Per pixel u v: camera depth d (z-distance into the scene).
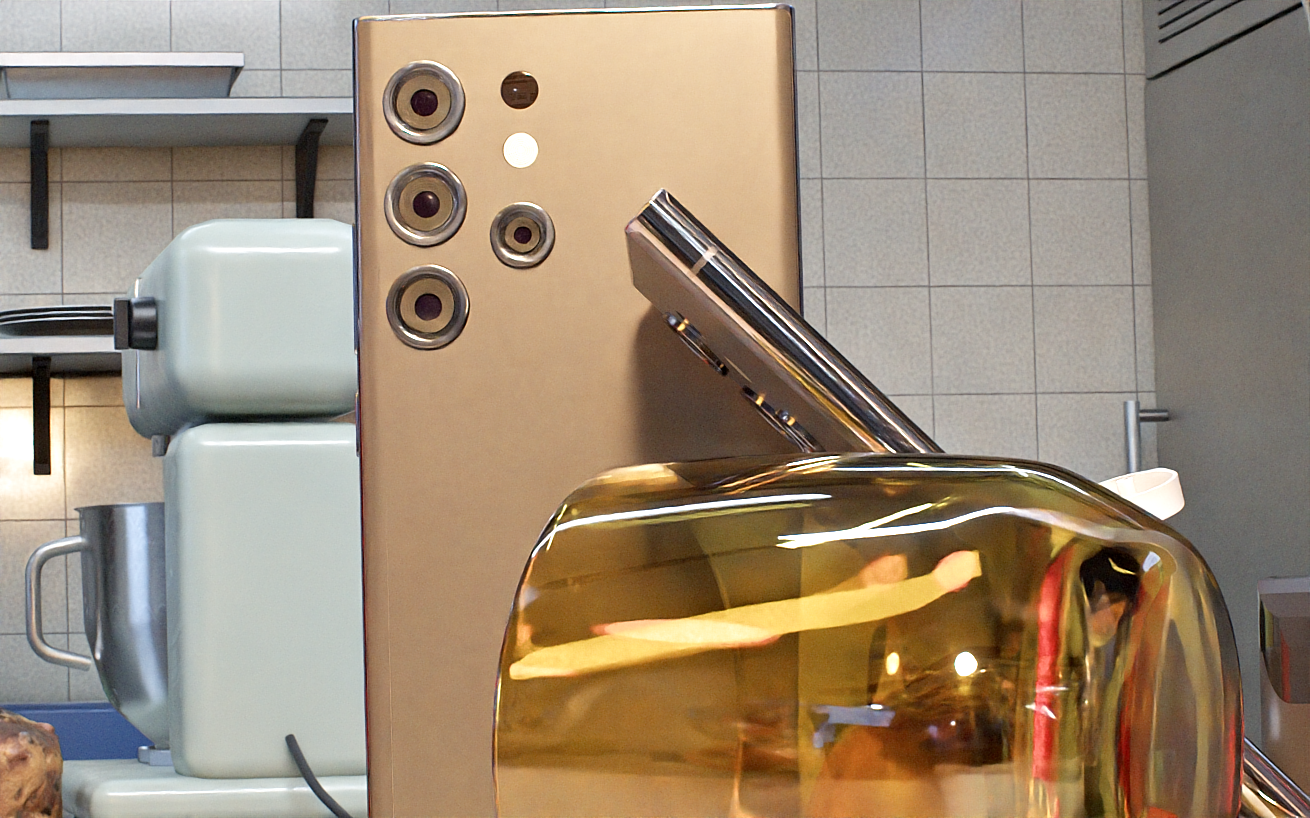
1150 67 4.839
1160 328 4.805
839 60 4.845
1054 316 4.878
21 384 4.608
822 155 4.832
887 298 4.835
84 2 4.657
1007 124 4.884
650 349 0.598
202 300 2.327
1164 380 4.791
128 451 4.629
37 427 4.535
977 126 4.876
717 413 0.598
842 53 4.847
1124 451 4.883
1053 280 4.881
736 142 0.600
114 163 4.651
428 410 0.598
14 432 4.602
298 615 2.329
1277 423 4.352
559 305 0.599
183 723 2.323
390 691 0.595
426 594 0.596
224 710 2.312
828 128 4.836
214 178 4.674
